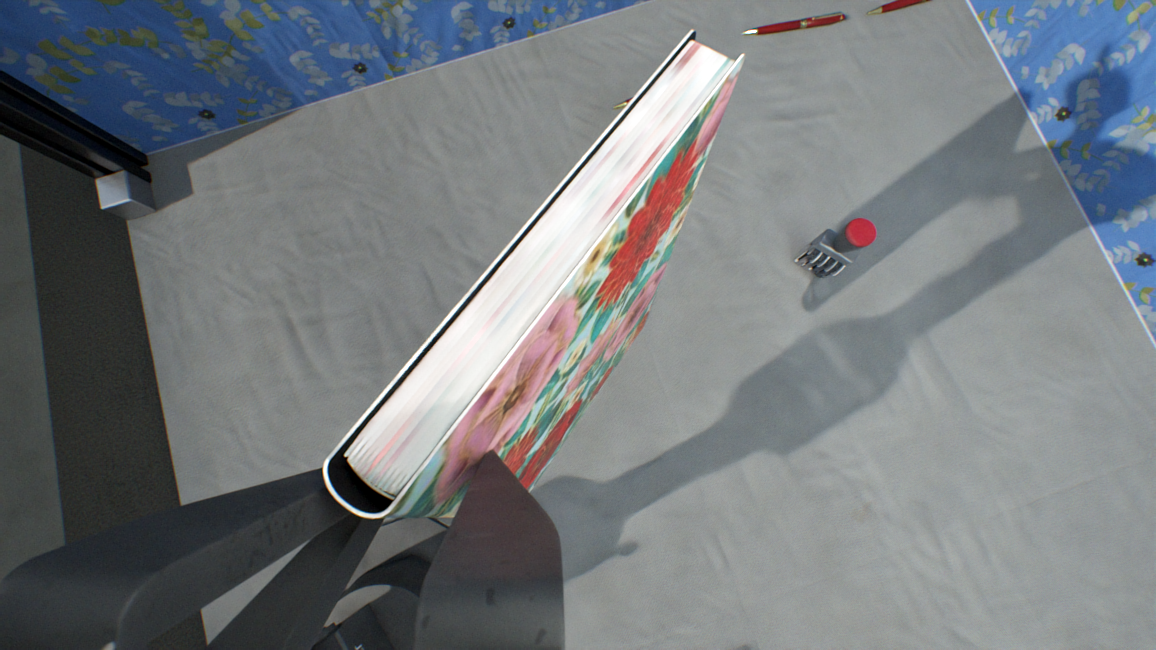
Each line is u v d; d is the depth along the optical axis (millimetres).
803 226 593
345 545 113
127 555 72
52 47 457
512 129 617
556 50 636
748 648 514
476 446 121
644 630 518
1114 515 534
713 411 556
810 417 554
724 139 613
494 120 619
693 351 568
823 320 573
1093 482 540
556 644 62
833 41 635
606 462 547
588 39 638
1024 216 593
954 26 638
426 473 98
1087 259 583
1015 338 568
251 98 585
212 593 77
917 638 515
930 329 570
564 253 114
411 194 603
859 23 639
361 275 586
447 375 103
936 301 576
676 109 130
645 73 629
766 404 557
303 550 112
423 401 101
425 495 106
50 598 65
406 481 95
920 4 643
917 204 597
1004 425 551
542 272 112
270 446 553
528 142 614
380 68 605
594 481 544
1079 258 584
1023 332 569
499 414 123
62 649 63
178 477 548
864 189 600
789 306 576
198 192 606
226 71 540
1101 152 554
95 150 537
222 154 614
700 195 600
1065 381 559
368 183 606
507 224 596
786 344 569
